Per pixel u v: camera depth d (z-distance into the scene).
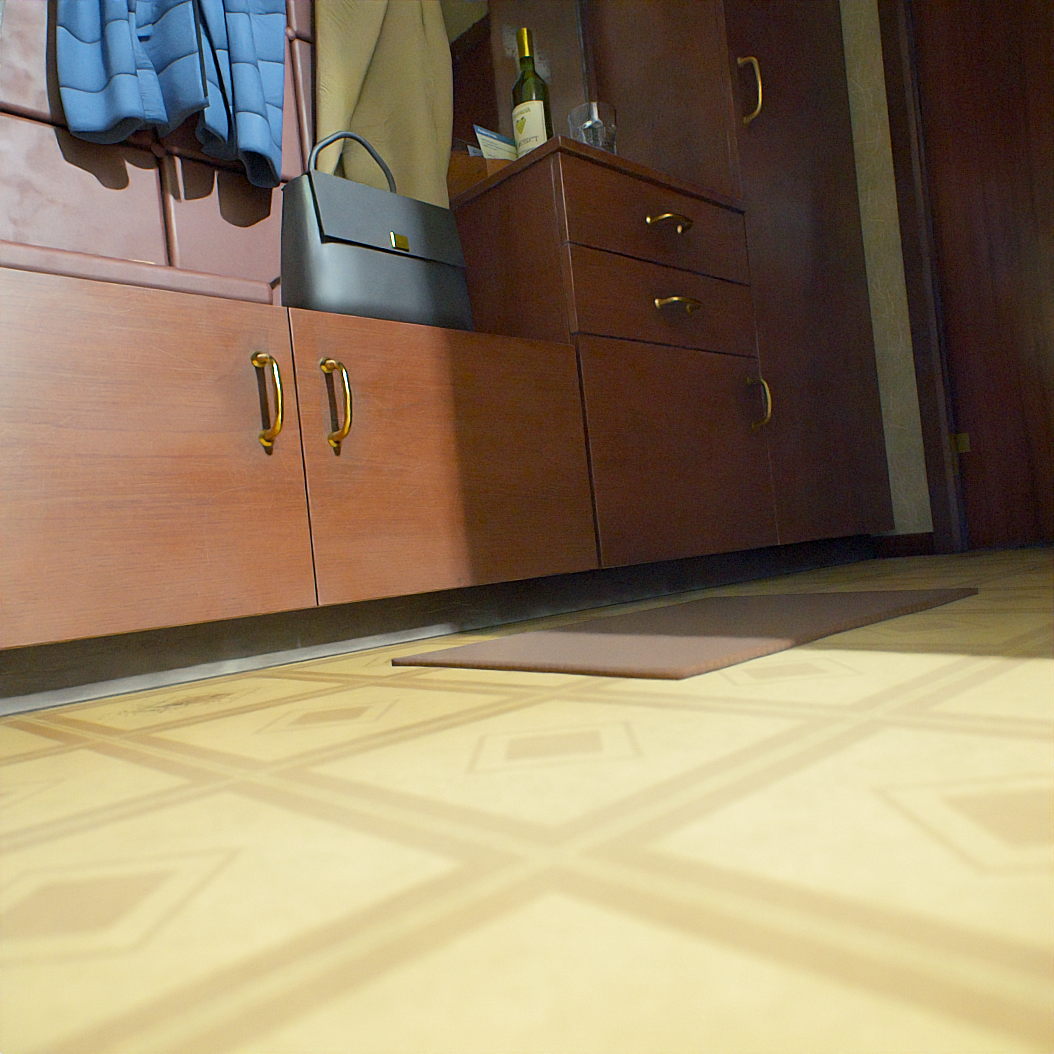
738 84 1.858
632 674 0.693
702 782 0.387
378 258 1.211
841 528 2.001
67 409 0.893
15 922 0.309
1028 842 0.285
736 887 0.270
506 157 1.714
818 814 0.330
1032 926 0.229
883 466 2.178
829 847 0.296
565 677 0.740
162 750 0.604
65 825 0.433
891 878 0.266
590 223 1.486
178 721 0.728
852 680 0.594
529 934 0.252
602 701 0.609
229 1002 0.232
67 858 0.378
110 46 1.199
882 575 1.597
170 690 0.958
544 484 1.354
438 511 1.206
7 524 0.847
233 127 1.330
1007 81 1.981
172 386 0.968
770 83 1.952
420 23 1.545
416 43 1.493
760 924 0.244
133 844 0.387
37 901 0.328
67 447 0.890
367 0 1.497
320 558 1.074
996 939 0.224
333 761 0.509
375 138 1.515
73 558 0.884
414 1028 0.209
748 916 0.250
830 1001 0.202
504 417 1.308
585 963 0.232
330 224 1.156
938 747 0.406
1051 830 0.293
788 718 0.497
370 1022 0.214
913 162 2.120
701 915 0.253
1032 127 1.949
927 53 2.101
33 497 0.865
